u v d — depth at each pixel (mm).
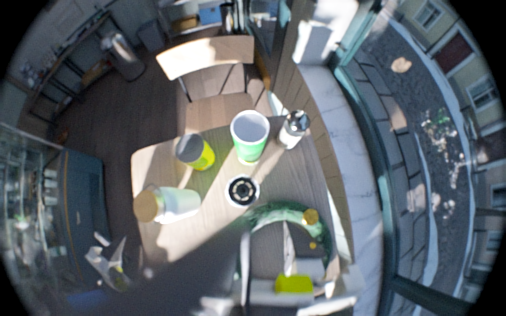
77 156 772
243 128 253
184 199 295
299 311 74
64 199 575
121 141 1220
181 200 279
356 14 268
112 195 1127
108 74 1428
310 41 460
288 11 429
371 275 440
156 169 419
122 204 1115
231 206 403
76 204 695
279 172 418
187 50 459
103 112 1296
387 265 416
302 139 434
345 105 571
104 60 1251
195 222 395
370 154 520
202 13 1141
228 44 473
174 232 389
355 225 484
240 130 252
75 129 1276
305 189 410
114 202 1116
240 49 502
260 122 255
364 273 444
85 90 1411
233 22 1203
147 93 1312
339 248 587
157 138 1218
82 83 1264
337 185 560
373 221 484
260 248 383
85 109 1329
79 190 758
